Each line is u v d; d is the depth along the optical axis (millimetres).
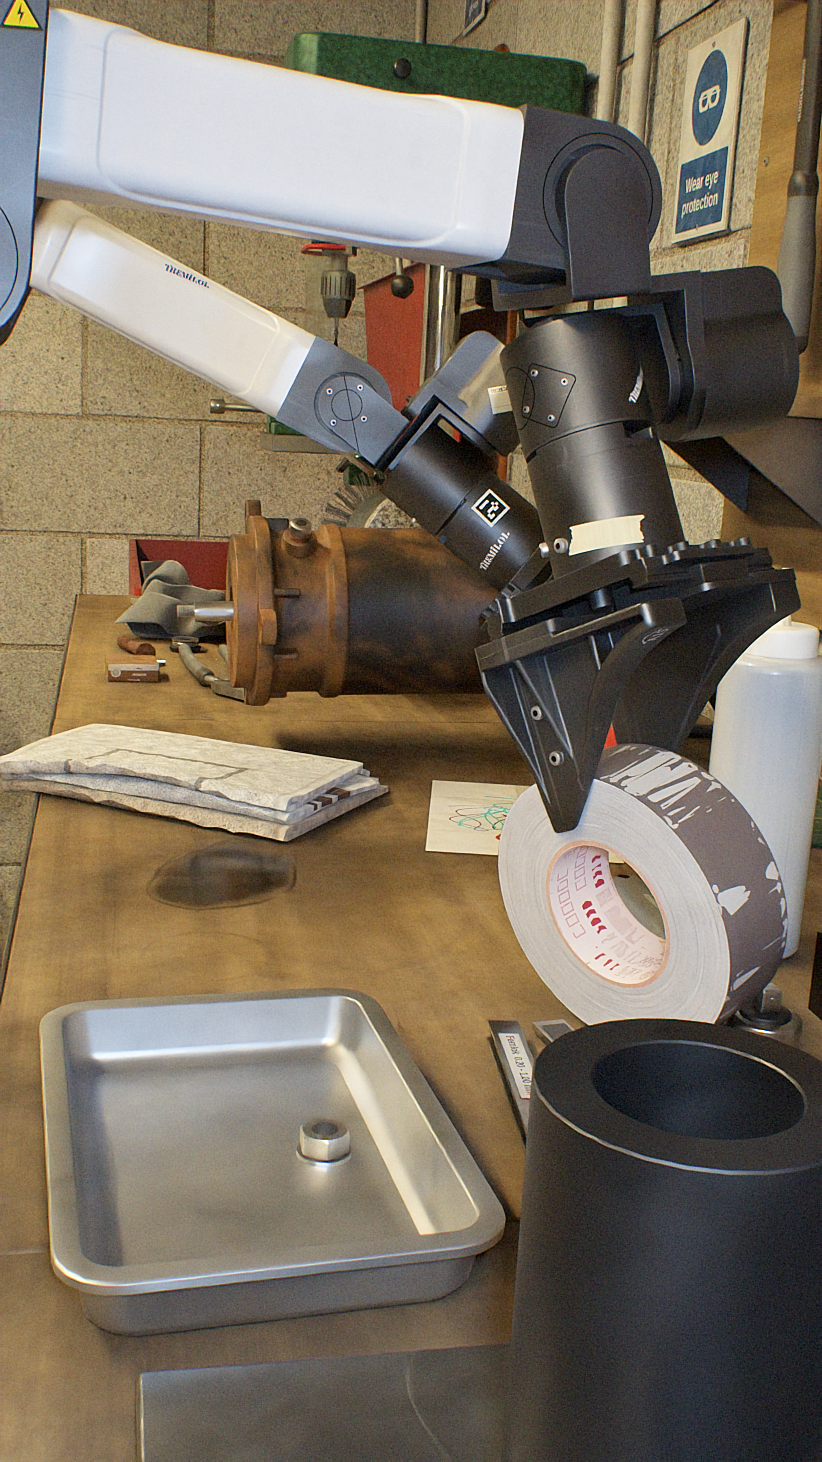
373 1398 388
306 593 1078
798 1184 264
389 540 1112
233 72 515
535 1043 642
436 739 1226
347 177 536
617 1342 273
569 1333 280
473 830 960
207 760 1011
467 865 889
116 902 790
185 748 1041
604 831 609
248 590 1073
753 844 594
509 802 1034
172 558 2800
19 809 2894
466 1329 439
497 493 912
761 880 591
